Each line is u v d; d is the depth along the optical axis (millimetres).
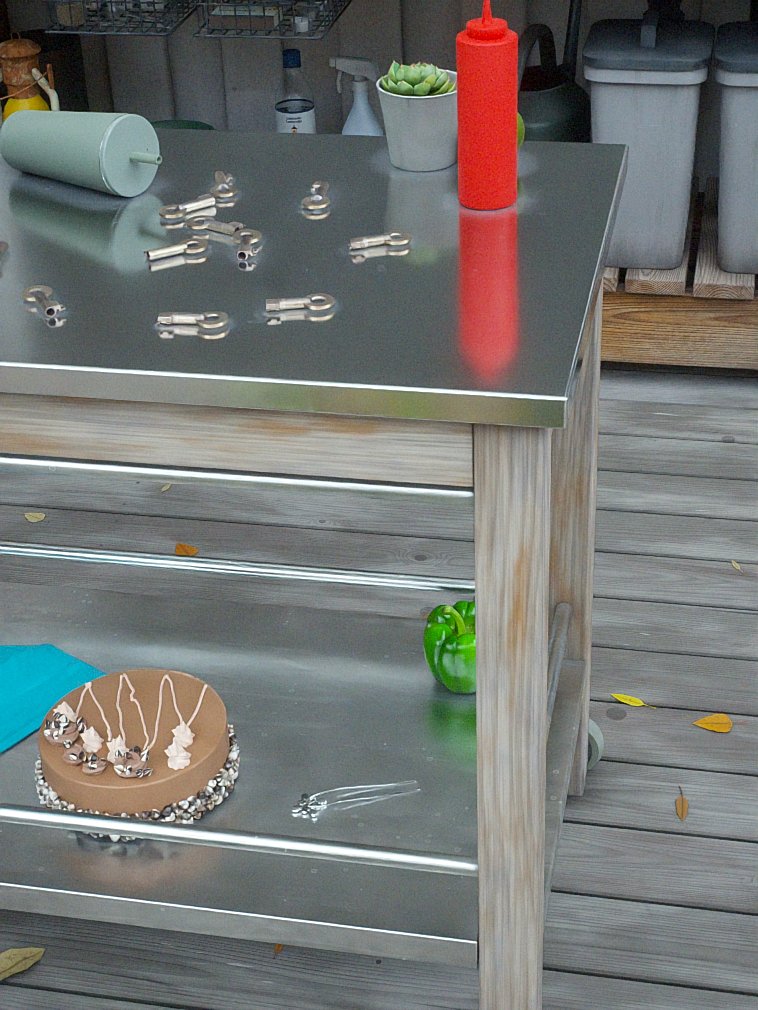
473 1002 1887
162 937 1987
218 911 1699
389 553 2659
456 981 1913
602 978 1909
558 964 1929
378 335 1409
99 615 2139
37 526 2764
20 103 3132
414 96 1713
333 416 1384
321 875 1735
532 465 1364
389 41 3401
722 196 2901
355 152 1777
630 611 2504
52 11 3533
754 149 2834
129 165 1675
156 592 2592
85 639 2097
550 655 1903
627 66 2786
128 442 1437
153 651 2071
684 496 2769
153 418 1420
